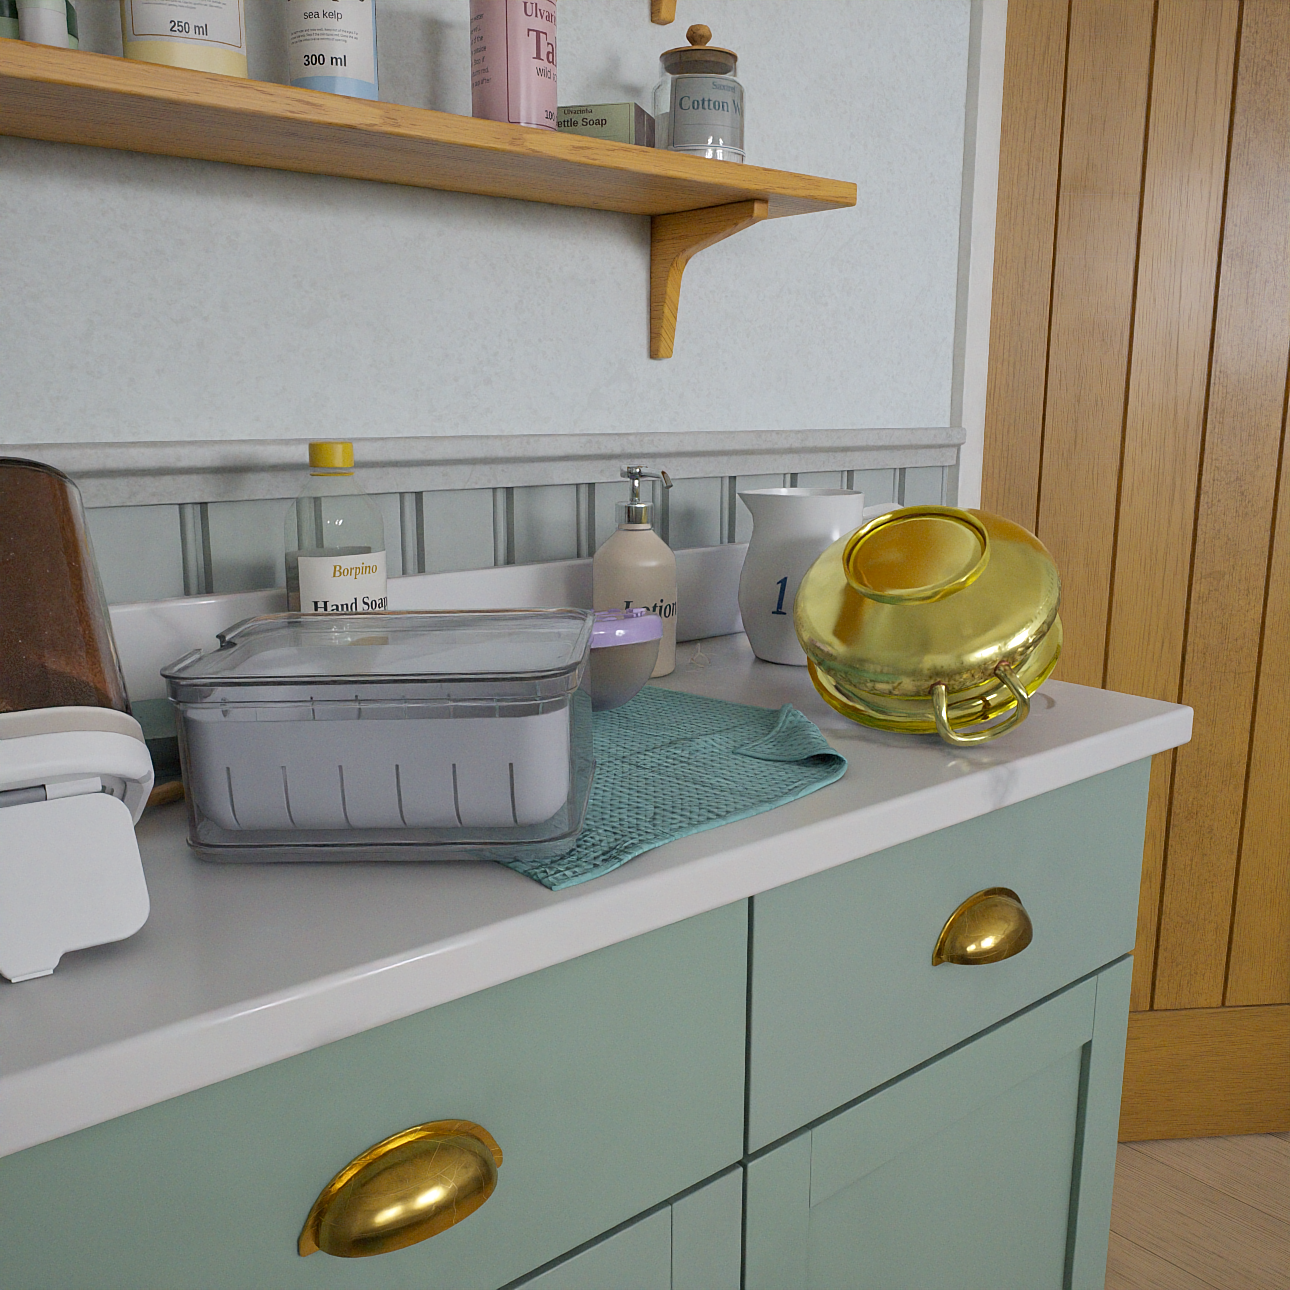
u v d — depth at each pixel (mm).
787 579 1060
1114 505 1606
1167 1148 1796
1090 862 924
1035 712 929
